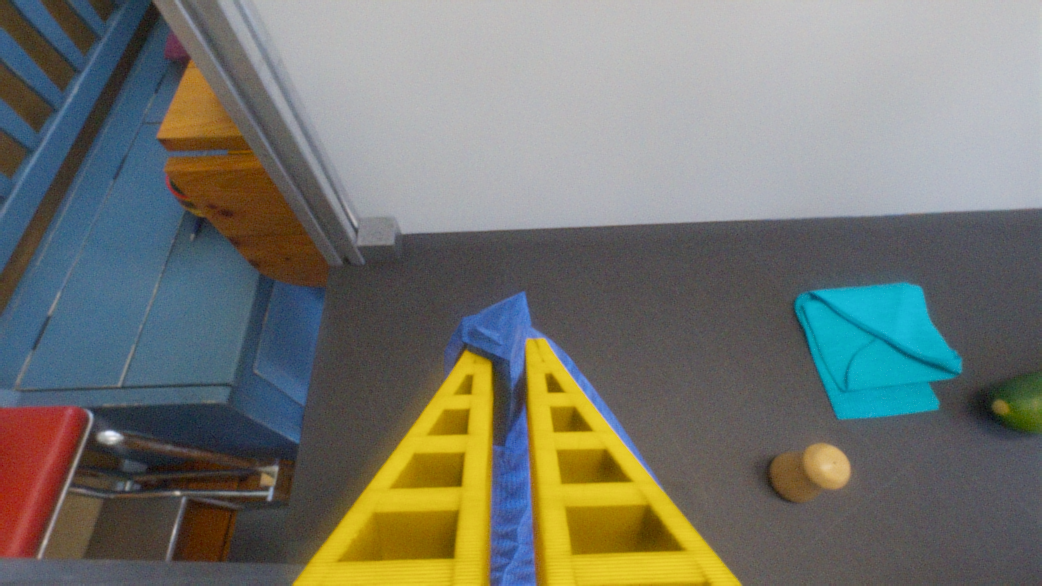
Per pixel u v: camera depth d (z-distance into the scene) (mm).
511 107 430
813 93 430
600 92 420
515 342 84
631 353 509
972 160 511
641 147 477
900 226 578
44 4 941
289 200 464
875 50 395
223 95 361
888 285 528
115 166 981
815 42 387
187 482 1125
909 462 454
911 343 488
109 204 935
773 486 440
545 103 428
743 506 438
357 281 555
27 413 582
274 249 778
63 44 933
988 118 462
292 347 997
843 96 434
